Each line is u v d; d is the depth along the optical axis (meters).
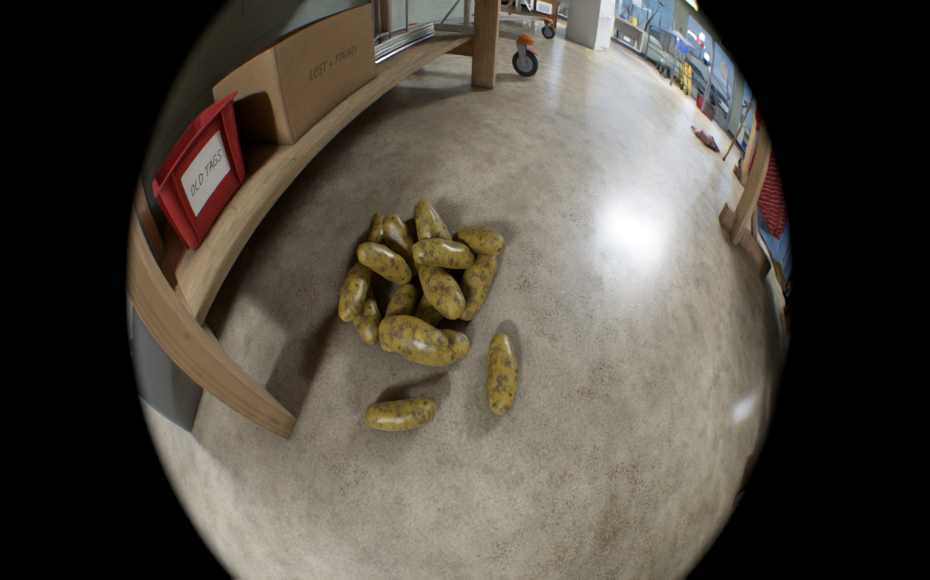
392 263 0.412
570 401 0.379
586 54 1.672
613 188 0.646
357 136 0.729
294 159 0.338
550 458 0.337
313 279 0.475
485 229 0.423
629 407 0.366
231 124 0.242
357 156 0.672
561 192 0.614
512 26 1.980
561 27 2.643
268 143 0.374
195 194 0.215
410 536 0.277
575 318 0.450
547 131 0.767
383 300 0.458
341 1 0.611
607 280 0.492
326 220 0.551
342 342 0.417
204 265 0.239
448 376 0.399
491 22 0.716
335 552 0.246
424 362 0.388
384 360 0.407
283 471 0.298
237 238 0.261
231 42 0.289
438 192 0.594
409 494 0.310
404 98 0.864
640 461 0.316
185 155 0.166
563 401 0.379
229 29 0.244
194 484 0.200
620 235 0.557
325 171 0.644
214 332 0.398
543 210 0.578
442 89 0.906
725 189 0.859
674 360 0.402
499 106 0.838
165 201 0.151
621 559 0.226
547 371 0.404
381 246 0.408
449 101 0.845
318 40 0.300
